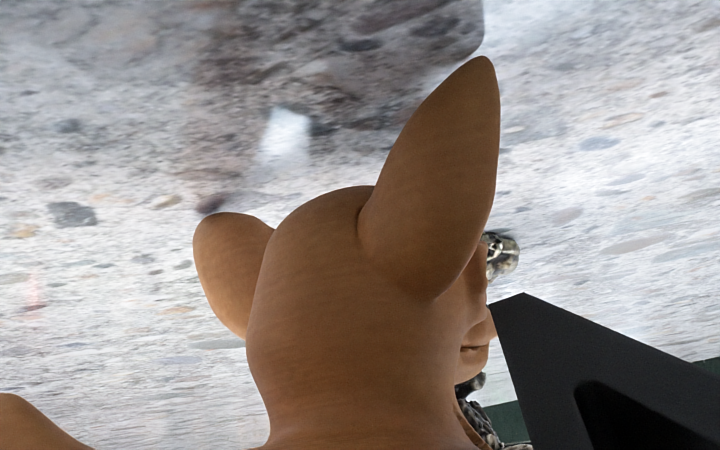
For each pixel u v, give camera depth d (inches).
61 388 12.18
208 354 11.46
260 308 4.85
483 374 8.02
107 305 8.13
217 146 5.01
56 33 3.63
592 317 13.79
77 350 9.87
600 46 4.57
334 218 4.81
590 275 10.47
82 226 5.94
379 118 5.00
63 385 11.97
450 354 4.79
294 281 4.72
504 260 8.05
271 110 4.67
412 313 4.59
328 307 4.57
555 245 8.70
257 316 4.85
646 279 11.33
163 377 12.69
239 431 23.49
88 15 3.54
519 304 4.28
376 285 4.59
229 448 29.21
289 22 3.84
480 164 4.27
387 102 4.81
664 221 8.46
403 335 4.57
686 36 4.62
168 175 5.32
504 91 4.92
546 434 3.64
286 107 4.66
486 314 5.07
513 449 7.64
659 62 4.88
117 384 12.63
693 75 5.13
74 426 16.59
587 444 3.53
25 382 11.28
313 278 4.67
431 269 4.45
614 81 5.03
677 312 14.81
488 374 19.62
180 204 5.84
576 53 4.60
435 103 4.36
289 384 4.64
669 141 6.21
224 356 11.81
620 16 4.28
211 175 5.43
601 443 3.98
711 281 12.31
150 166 5.14
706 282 12.32
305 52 4.12
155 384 13.20
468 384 7.85
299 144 5.18
